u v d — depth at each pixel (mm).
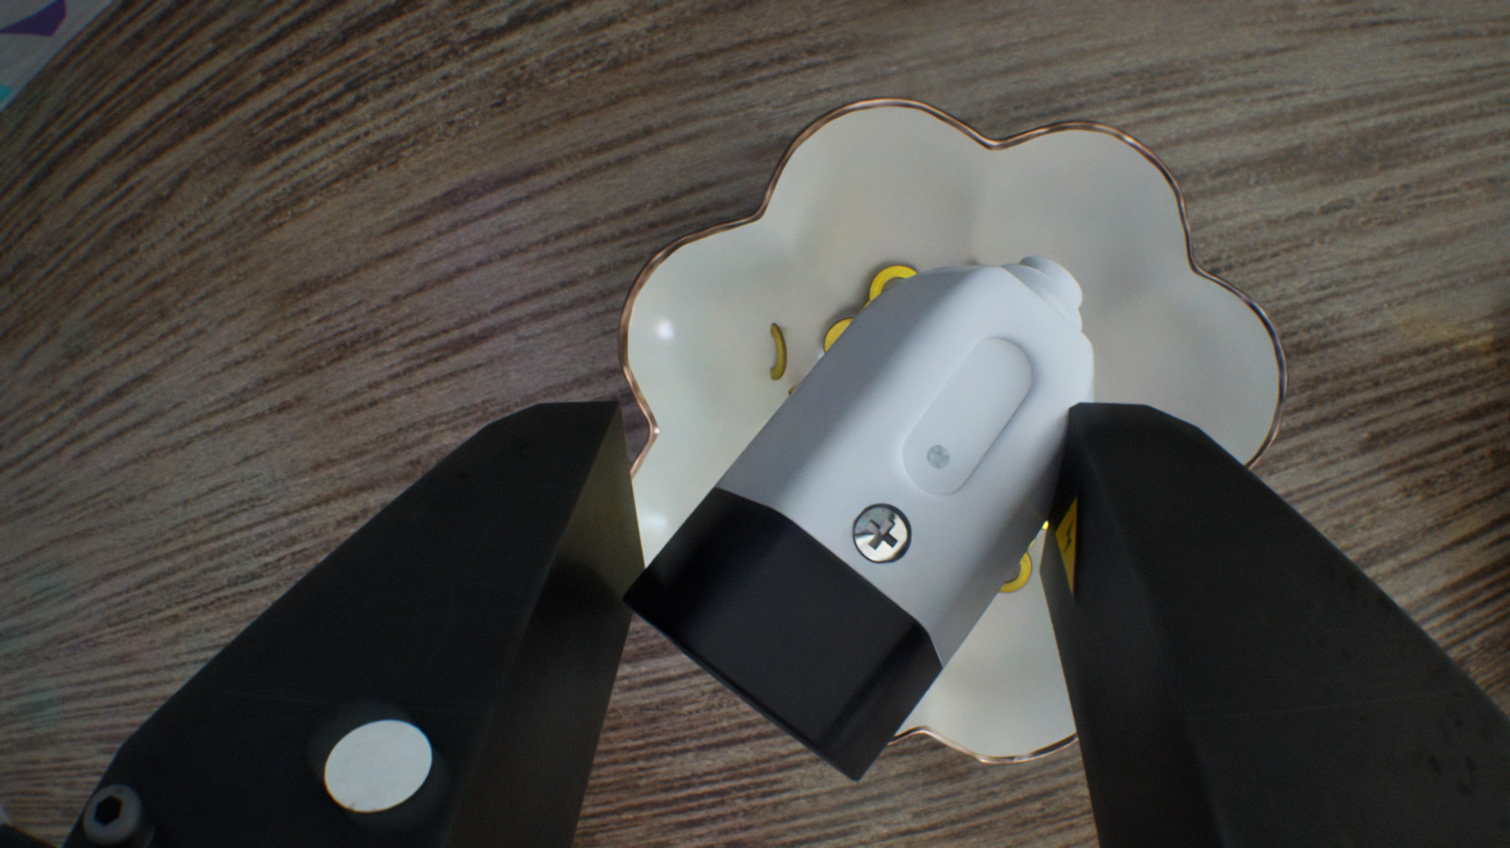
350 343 293
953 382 96
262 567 320
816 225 239
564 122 268
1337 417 269
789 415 102
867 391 95
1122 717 73
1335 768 52
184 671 340
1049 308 101
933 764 314
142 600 333
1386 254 253
